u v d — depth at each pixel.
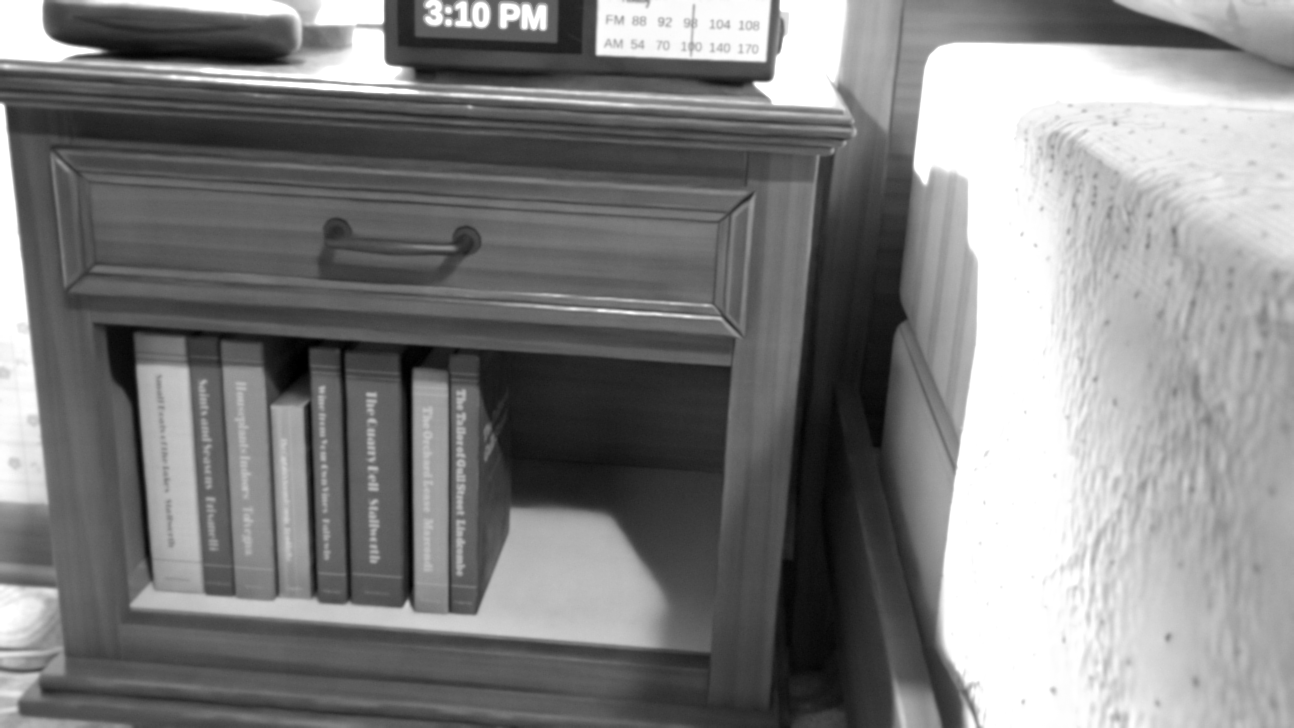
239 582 0.984
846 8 1.075
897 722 0.683
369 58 0.894
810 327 1.207
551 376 1.244
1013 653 0.543
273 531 0.973
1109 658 0.438
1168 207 0.412
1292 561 0.311
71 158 0.821
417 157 0.823
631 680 0.933
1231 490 0.350
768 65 0.822
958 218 0.820
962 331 0.780
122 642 0.956
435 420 0.929
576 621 0.980
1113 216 0.470
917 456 0.916
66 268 0.845
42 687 0.941
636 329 0.828
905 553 0.941
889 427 1.069
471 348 0.940
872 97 1.095
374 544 0.969
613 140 0.784
